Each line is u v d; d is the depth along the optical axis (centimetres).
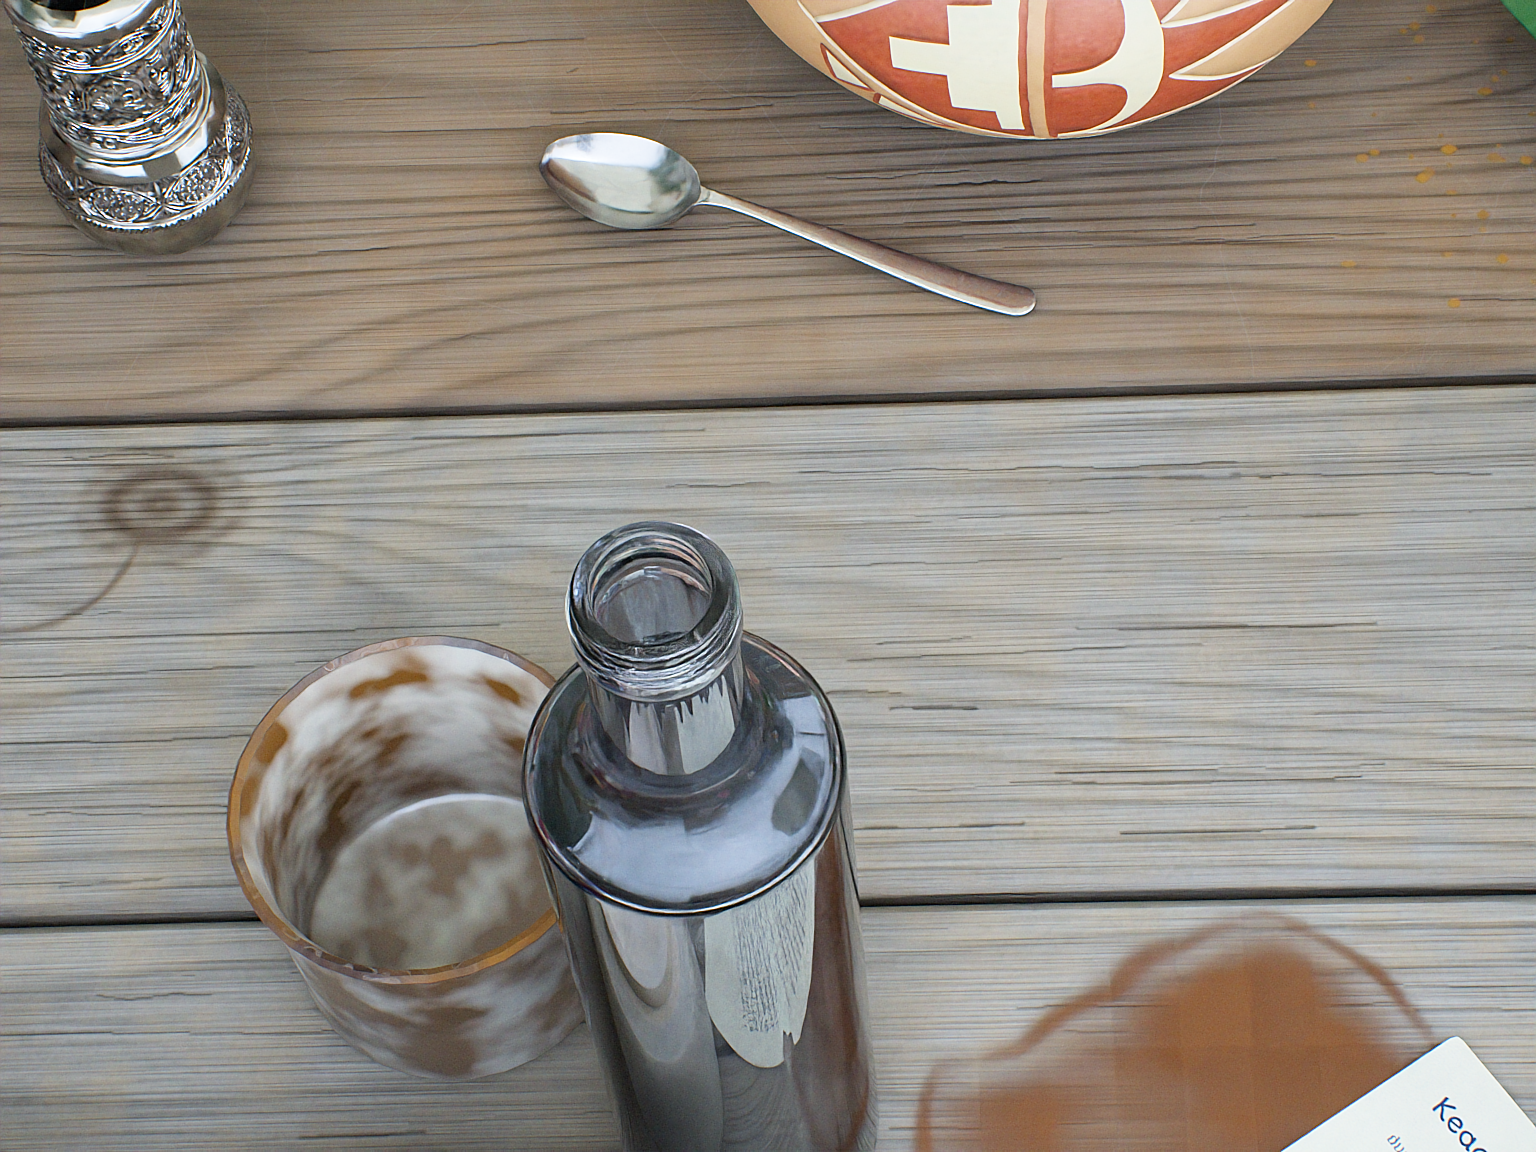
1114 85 88.5
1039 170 96.2
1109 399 92.9
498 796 87.9
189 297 95.7
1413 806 86.9
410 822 87.8
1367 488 91.1
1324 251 94.5
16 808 88.9
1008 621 89.9
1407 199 95.1
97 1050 85.8
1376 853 86.4
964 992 85.3
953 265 94.9
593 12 99.4
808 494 91.9
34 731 89.9
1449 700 88.2
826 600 90.4
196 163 93.1
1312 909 85.8
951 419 92.7
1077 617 89.8
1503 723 87.8
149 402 94.3
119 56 88.7
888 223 95.7
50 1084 85.4
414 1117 84.6
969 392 93.5
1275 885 86.4
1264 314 93.7
